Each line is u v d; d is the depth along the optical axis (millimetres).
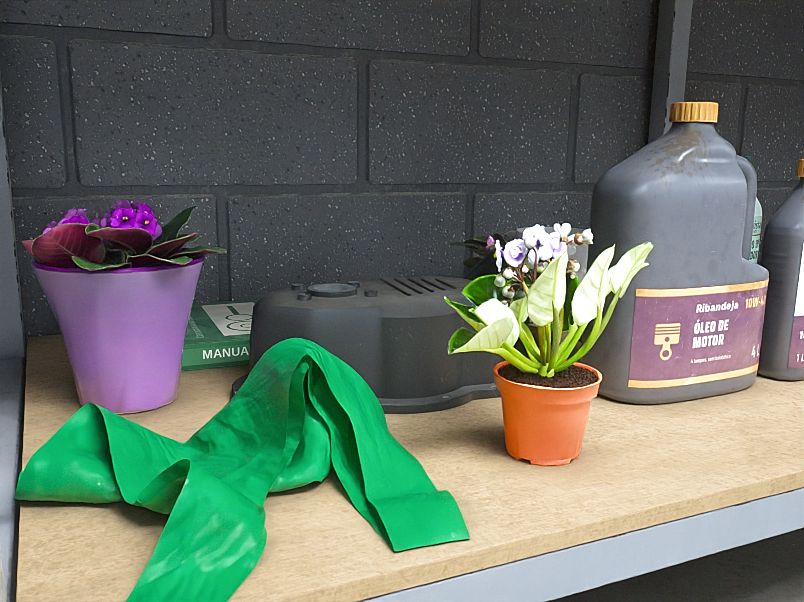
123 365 702
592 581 543
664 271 739
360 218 1182
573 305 581
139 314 687
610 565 548
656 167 736
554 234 630
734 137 1482
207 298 1105
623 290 645
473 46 1210
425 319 736
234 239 1105
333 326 721
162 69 1018
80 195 1009
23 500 548
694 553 584
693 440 681
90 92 987
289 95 1097
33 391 782
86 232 639
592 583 543
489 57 1223
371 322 733
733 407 770
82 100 985
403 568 469
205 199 1076
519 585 514
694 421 729
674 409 761
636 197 729
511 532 515
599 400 784
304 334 719
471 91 1220
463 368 785
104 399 712
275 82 1085
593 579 543
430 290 792
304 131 1117
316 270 1168
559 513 542
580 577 537
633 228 735
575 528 524
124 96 1005
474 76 1217
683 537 575
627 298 750
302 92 1105
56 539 496
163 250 690
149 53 1007
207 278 1100
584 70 1308
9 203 919
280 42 1077
